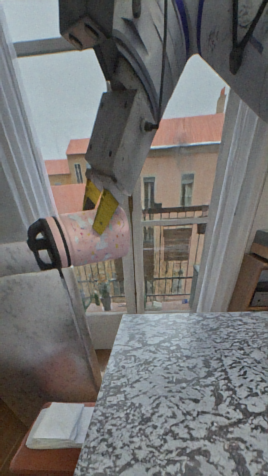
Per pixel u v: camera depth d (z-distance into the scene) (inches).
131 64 9.02
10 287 29.33
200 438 14.77
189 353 23.21
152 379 20.04
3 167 42.34
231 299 62.16
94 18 7.36
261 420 15.71
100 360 75.75
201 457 13.66
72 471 27.70
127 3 8.10
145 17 8.12
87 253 13.83
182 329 27.73
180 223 50.30
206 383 19.22
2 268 27.87
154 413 16.75
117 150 10.03
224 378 19.64
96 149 11.56
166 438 14.90
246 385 18.76
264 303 51.93
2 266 27.73
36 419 34.72
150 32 8.39
